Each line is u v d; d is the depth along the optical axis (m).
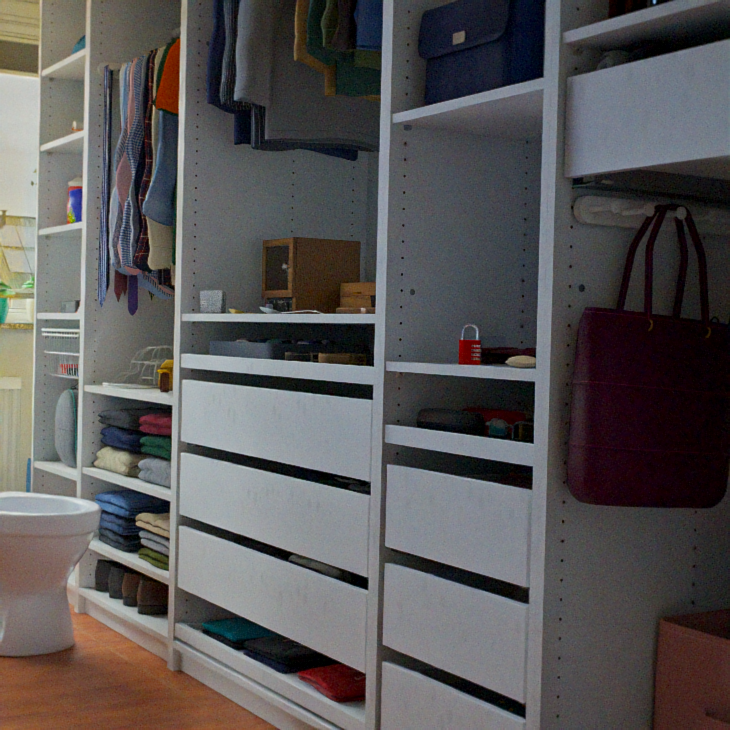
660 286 2.176
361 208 3.610
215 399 3.150
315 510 2.715
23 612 3.467
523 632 2.112
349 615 2.590
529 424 2.190
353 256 3.308
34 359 4.404
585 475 1.992
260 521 2.934
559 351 2.064
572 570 2.093
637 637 2.174
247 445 2.996
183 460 3.314
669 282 2.186
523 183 2.646
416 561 2.536
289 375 2.821
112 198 3.866
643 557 2.175
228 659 3.072
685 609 2.232
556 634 2.080
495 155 2.606
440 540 2.319
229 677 3.058
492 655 2.183
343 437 2.618
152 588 3.641
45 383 4.424
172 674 3.318
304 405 2.761
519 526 2.124
